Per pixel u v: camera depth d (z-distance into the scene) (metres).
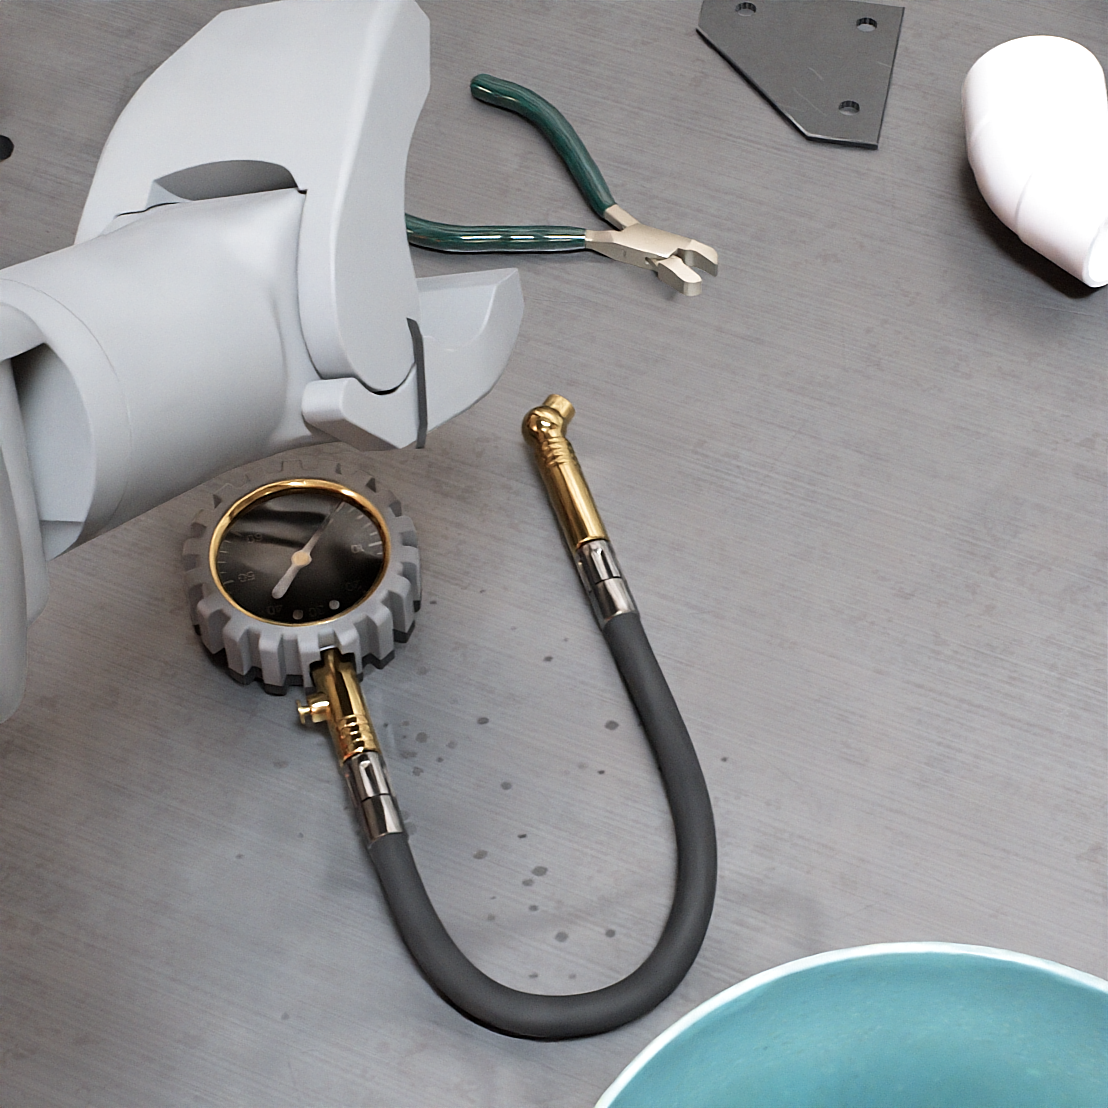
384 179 0.662
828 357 0.874
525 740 0.784
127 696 0.796
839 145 0.935
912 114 0.944
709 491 0.840
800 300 0.890
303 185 0.650
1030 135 0.872
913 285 0.893
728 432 0.855
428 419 0.676
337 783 0.776
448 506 0.839
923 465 0.845
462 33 0.975
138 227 0.632
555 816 0.768
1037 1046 0.623
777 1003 0.609
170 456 0.595
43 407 0.567
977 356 0.873
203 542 0.793
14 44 0.976
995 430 0.854
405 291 0.669
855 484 0.841
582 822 0.766
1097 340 0.877
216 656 0.796
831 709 0.789
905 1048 0.632
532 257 0.905
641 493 0.840
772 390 0.866
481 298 0.721
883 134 0.938
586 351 0.878
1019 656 0.799
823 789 0.772
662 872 0.756
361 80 0.660
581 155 0.923
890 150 0.933
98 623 0.813
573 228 0.902
